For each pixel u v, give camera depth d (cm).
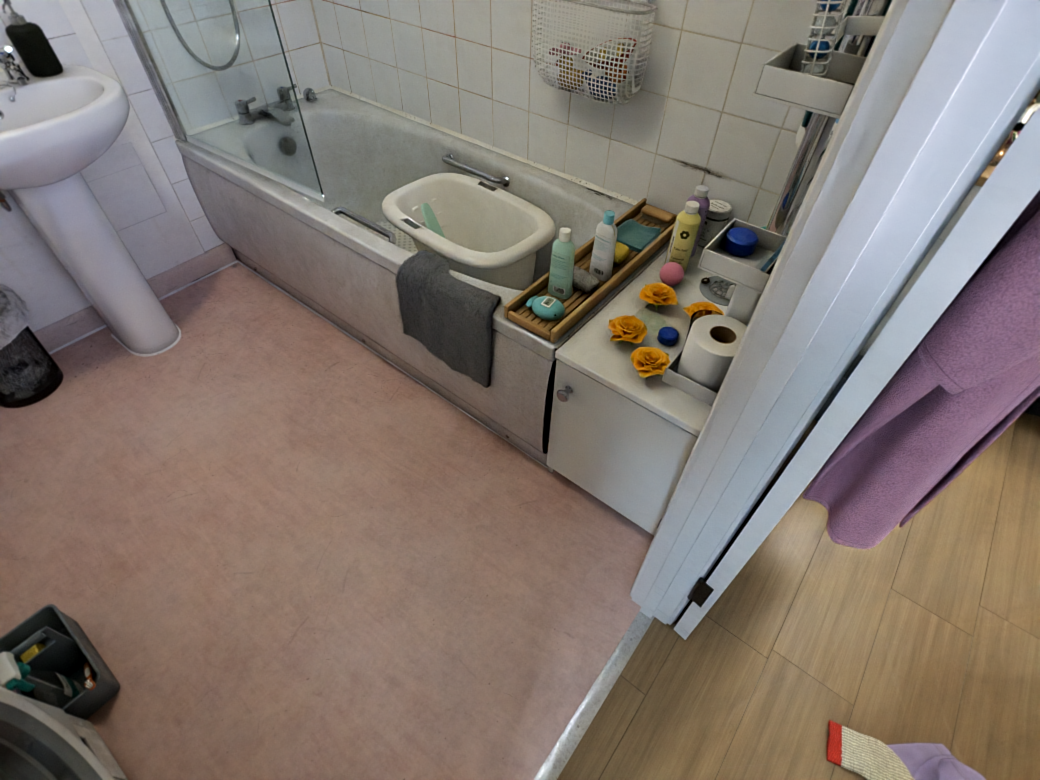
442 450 166.1
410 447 166.6
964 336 67.0
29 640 109.2
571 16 146.1
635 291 137.4
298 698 119.8
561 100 163.0
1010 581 141.8
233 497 153.5
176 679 121.8
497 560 142.6
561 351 121.8
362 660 125.4
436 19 174.4
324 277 174.6
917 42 43.0
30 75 149.8
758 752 114.9
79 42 158.8
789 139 130.1
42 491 153.5
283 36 203.7
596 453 136.3
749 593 138.1
